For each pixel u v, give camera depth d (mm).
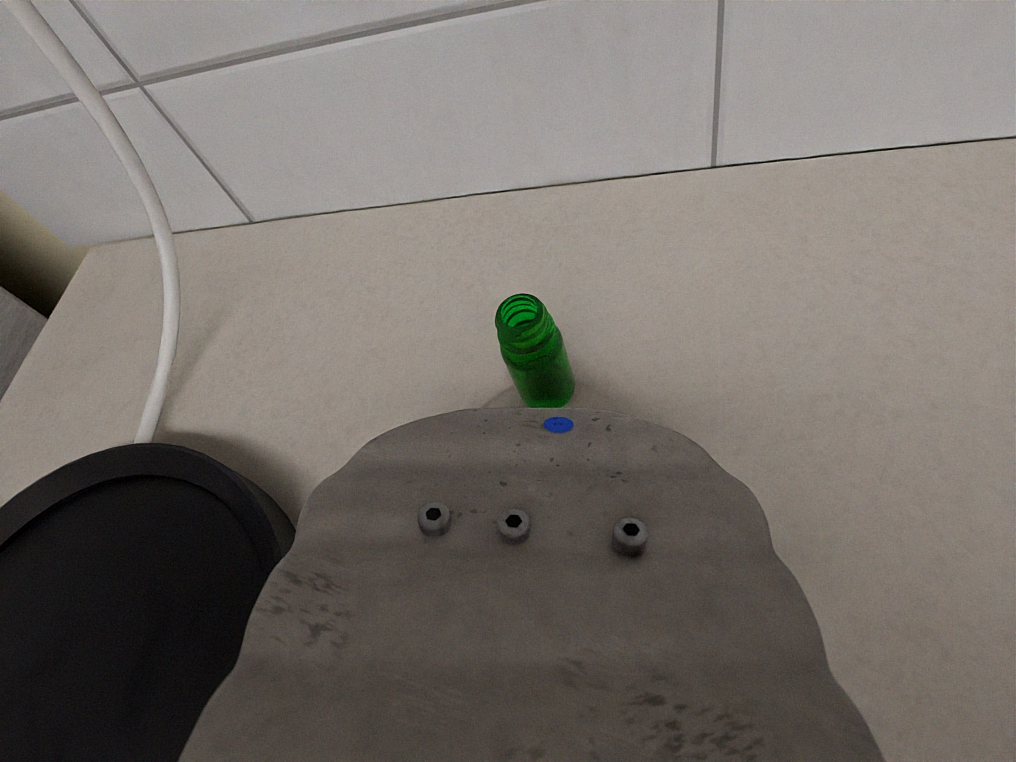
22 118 281
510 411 144
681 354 223
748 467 195
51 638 206
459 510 113
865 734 74
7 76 261
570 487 118
